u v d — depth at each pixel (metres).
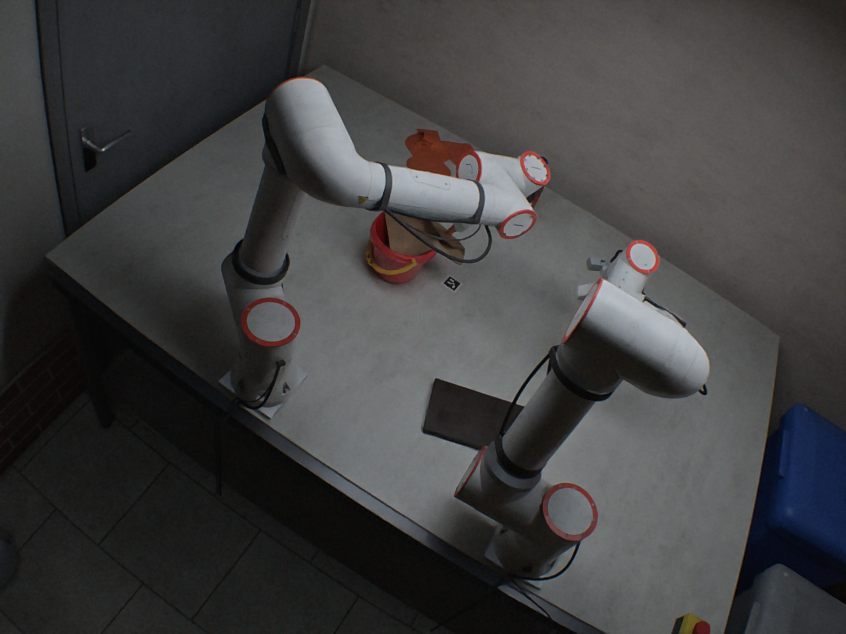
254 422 1.327
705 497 1.512
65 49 1.269
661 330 0.906
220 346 1.412
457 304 1.684
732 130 1.752
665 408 1.659
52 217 1.561
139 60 1.539
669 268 2.036
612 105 1.903
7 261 1.470
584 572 1.308
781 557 1.753
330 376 1.446
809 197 1.743
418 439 1.409
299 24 2.142
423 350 1.563
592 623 1.237
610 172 2.054
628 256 1.330
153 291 1.448
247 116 1.930
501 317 1.698
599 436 1.545
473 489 1.154
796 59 1.518
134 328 1.380
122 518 1.932
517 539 1.222
